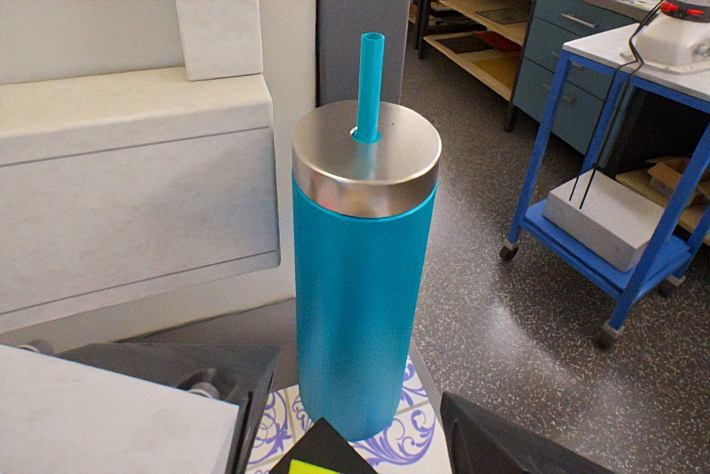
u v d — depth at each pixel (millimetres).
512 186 1870
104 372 60
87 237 214
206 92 214
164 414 55
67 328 310
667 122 1683
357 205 179
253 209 238
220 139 212
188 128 204
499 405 1102
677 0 1016
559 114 1870
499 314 1326
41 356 61
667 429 1073
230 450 60
